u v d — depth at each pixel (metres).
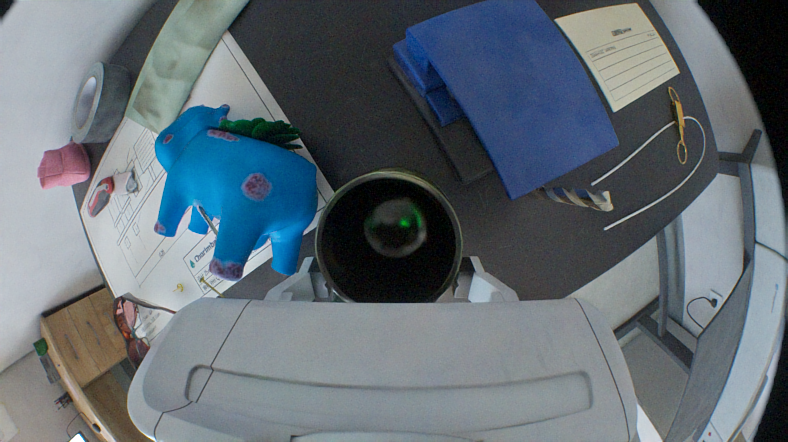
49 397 0.780
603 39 0.112
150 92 0.218
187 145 0.162
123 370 1.478
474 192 0.199
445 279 0.125
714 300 0.339
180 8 0.177
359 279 0.165
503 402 0.068
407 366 0.081
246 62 0.196
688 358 0.404
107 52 0.202
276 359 0.087
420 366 0.080
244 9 0.176
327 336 0.094
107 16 0.136
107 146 0.256
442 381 0.075
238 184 0.140
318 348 0.090
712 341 0.137
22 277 0.402
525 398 0.067
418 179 0.112
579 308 0.088
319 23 0.174
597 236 0.182
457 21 0.104
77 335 0.851
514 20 0.094
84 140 0.208
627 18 0.081
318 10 0.170
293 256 0.213
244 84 0.204
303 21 0.175
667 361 0.573
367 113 0.196
